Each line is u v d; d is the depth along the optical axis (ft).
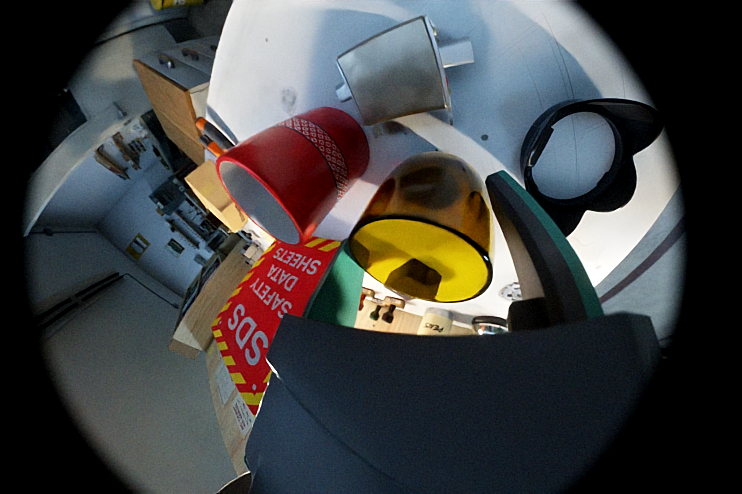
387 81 0.168
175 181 5.956
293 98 0.324
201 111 1.126
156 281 6.088
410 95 0.173
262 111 0.393
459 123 0.225
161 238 6.435
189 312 2.424
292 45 0.191
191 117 1.071
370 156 0.400
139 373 1.563
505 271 0.444
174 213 7.002
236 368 0.569
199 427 1.758
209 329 2.761
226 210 0.933
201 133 1.378
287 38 0.175
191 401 2.356
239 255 3.401
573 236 0.201
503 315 0.660
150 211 5.635
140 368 1.710
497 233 0.365
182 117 1.123
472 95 0.170
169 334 4.065
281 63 0.236
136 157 3.388
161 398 1.599
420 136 0.292
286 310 0.722
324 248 0.925
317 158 0.250
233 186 0.312
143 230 5.377
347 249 0.329
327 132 0.266
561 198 0.182
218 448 1.543
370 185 0.488
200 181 0.829
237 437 0.983
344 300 0.287
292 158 0.219
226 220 1.020
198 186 0.818
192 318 2.465
